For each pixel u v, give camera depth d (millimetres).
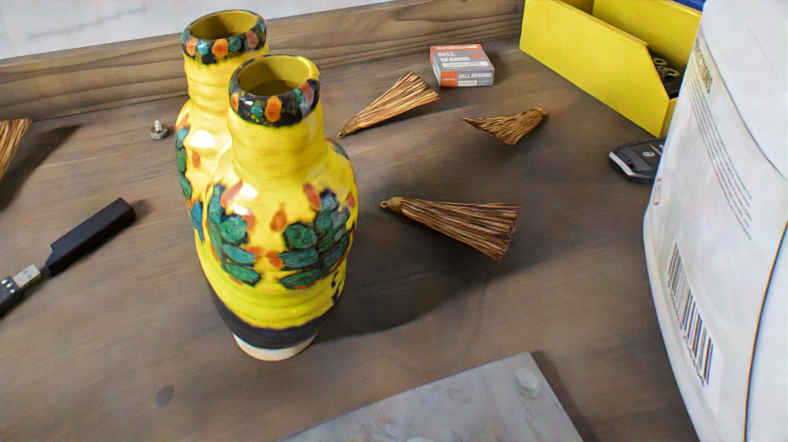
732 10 266
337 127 512
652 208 355
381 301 343
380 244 385
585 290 346
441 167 456
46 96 532
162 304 347
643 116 491
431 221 385
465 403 282
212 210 243
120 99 555
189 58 269
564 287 348
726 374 245
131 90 555
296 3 593
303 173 235
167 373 308
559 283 351
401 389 295
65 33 535
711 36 280
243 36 264
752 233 217
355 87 576
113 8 539
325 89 574
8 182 460
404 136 496
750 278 221
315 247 235
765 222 210
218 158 273
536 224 396
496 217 368
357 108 540
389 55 629
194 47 262
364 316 334
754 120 218
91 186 451
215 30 296
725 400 250
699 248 262
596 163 454
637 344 318
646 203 412
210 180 257
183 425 286
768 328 218
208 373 307
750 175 218
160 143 501
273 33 574
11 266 381
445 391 287
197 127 281
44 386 311
